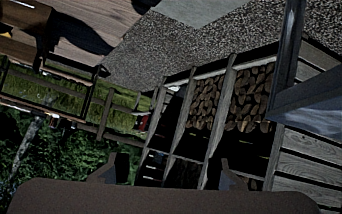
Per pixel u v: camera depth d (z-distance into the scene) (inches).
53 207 7.31
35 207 7.25
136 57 139.97
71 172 1432.64
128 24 17.06
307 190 71.30
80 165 1375.78
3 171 1529.30
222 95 100.57
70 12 17.41
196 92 124.96
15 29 22.88
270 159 70.96
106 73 194.34
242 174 79.15
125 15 15.90
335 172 75.17
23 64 162.22
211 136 99.19
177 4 78.90
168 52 120.79
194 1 74.90
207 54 110.91
